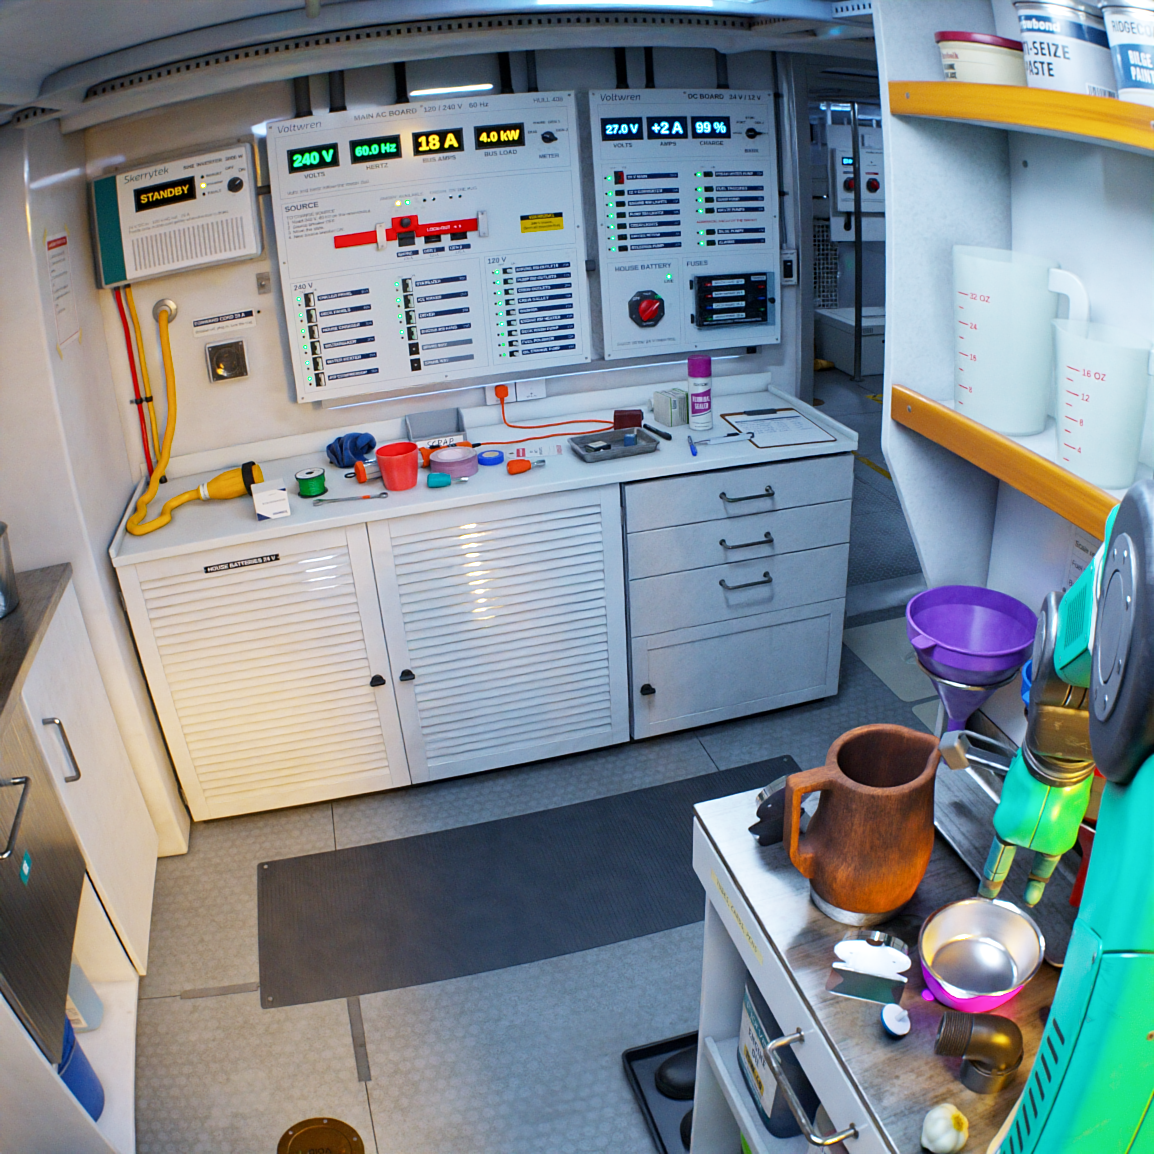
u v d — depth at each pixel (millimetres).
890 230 843
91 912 1793
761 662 2716
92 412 2165
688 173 2448
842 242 8845
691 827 2450
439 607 2397
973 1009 762
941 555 1017
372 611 2343
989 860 649
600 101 2305
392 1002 1980
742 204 2522
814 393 5945
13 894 1311
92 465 2123
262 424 2599
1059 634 506
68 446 1927
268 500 2205
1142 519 248
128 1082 1623
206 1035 1875
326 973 2056
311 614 2311
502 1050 1852
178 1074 1764
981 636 1019
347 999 1986
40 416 1862
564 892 2271
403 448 2362
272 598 2271
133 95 1855
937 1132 625
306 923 2201
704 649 2646
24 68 1015
